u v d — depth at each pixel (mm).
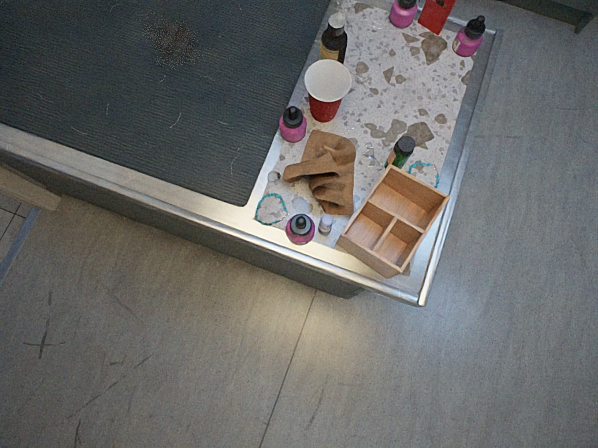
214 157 773
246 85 811
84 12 850
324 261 726
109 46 830
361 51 838
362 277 719
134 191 754
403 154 686
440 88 818
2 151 790
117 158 770
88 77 812
